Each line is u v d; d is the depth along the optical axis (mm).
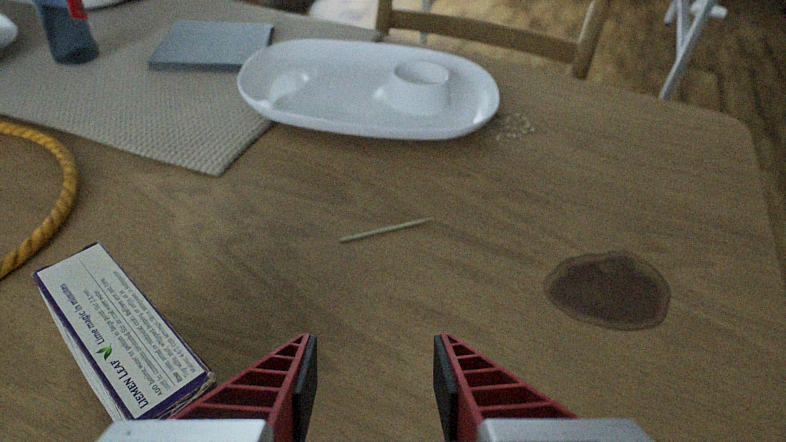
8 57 476
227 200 341
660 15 2795
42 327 258
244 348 255
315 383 144
